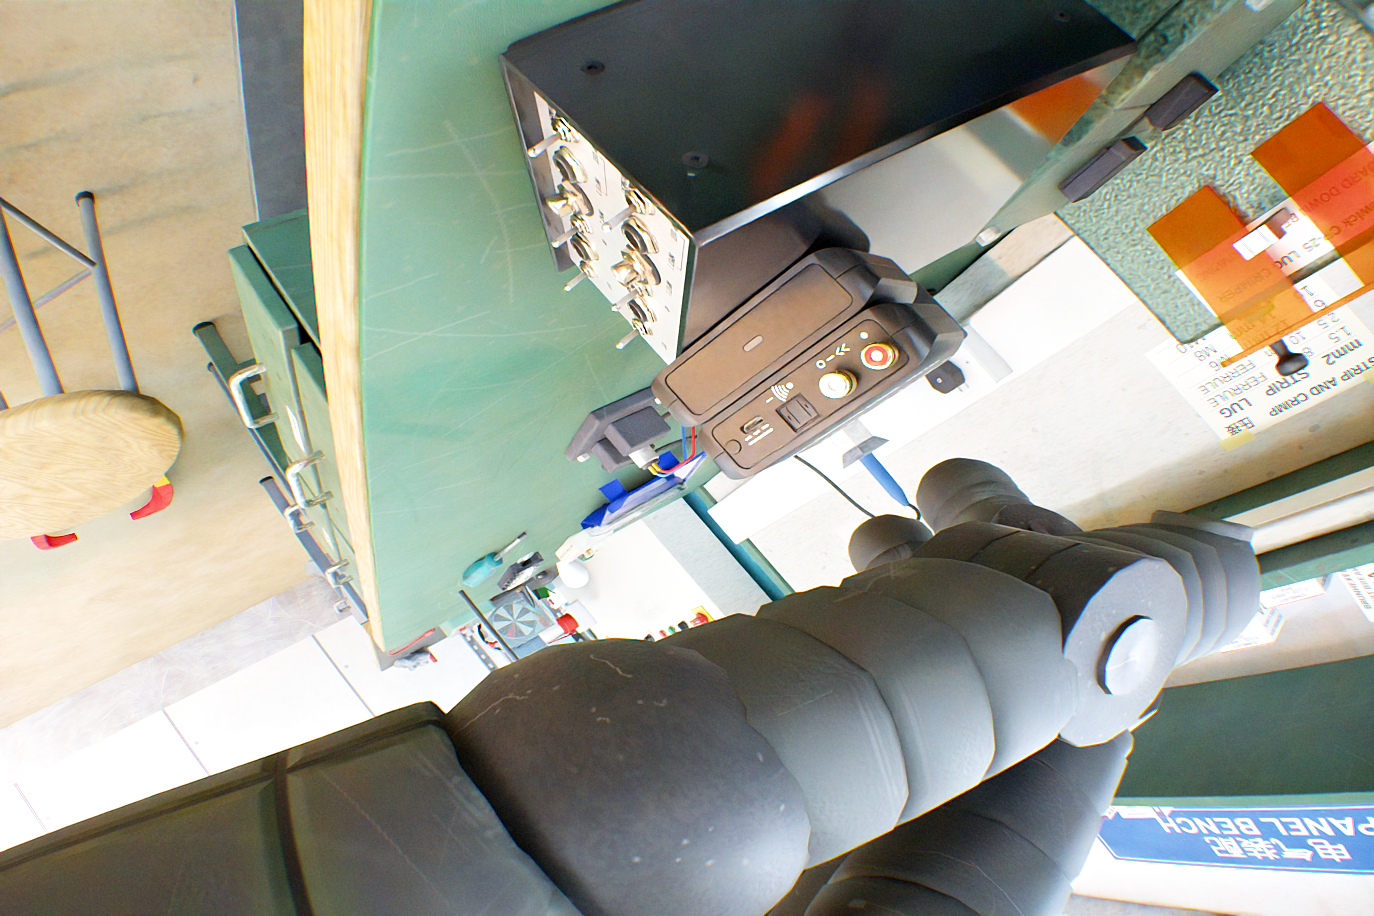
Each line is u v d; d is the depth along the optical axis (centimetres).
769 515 142.0
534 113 19.3
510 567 111.9
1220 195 35.8
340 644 362.7
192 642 337.5
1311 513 50.9
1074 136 30.2
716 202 15.5
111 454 71.4
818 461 122.7
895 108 16.3
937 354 20.6
